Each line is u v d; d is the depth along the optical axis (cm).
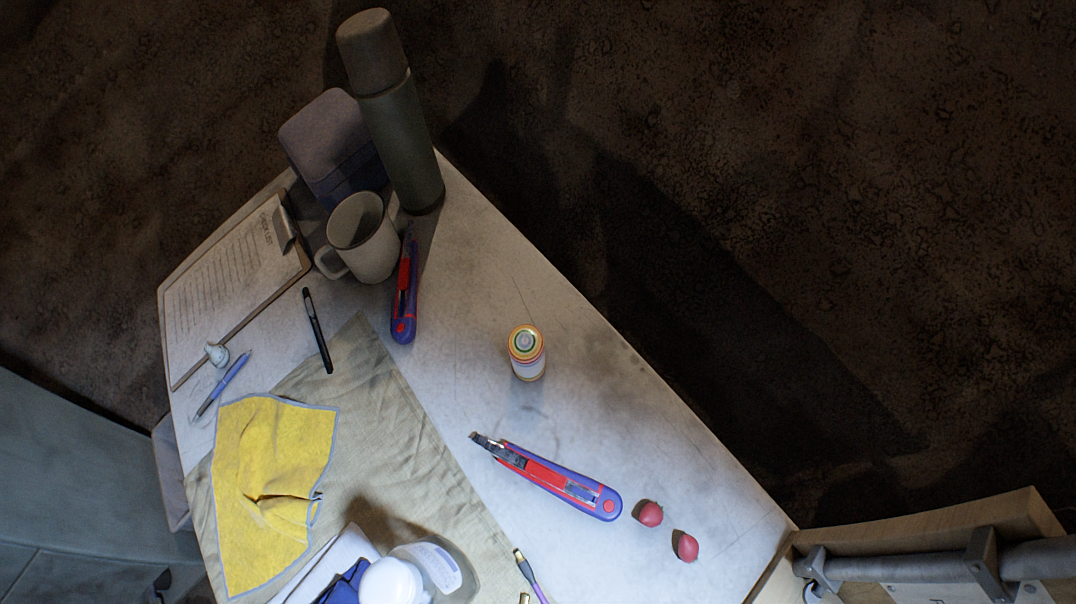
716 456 38.6
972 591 13.4
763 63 59.4
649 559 34.8
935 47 35.1
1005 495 11.3
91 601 56.3
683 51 72.5
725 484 37.2
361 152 52.7
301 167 51.5
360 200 49.6
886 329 60.2
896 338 59.4
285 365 47.3
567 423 41.8
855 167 55.4
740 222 75.9
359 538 35.7
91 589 55.2
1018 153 30.6
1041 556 8.0
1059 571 6.9
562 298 48.7
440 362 46.1
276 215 58.4
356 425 43.0
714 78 70.0
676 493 37.4
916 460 61.7
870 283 60.4
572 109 102.7
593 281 112.7
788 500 83.8
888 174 50.5
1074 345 30.6
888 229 54.9
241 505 38.6
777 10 52.2
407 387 44.8
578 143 103.8
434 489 39.3
